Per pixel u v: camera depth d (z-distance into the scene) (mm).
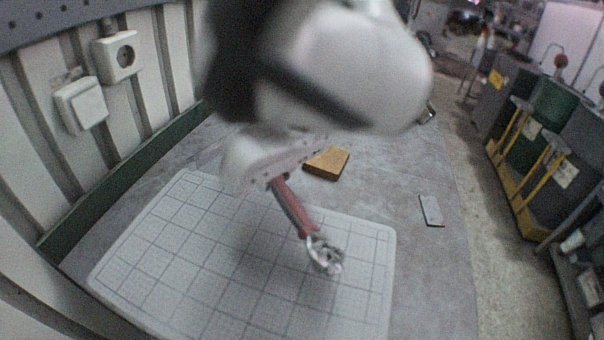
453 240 418
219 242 386
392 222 445
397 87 154
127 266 330
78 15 243
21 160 240
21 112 235
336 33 132
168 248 366
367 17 161
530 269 1286
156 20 429
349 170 549
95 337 428
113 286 302
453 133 2599
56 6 207
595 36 1277
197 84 145
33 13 182
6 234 226
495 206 1745
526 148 1761
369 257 385
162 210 421
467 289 341
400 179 539
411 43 159
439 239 419
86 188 369
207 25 100
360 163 571
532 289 1171
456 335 285
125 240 364
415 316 312
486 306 1120
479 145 2469
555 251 1222
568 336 887
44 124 270
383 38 146
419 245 408
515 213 1609
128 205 422
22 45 186
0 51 161
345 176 533
